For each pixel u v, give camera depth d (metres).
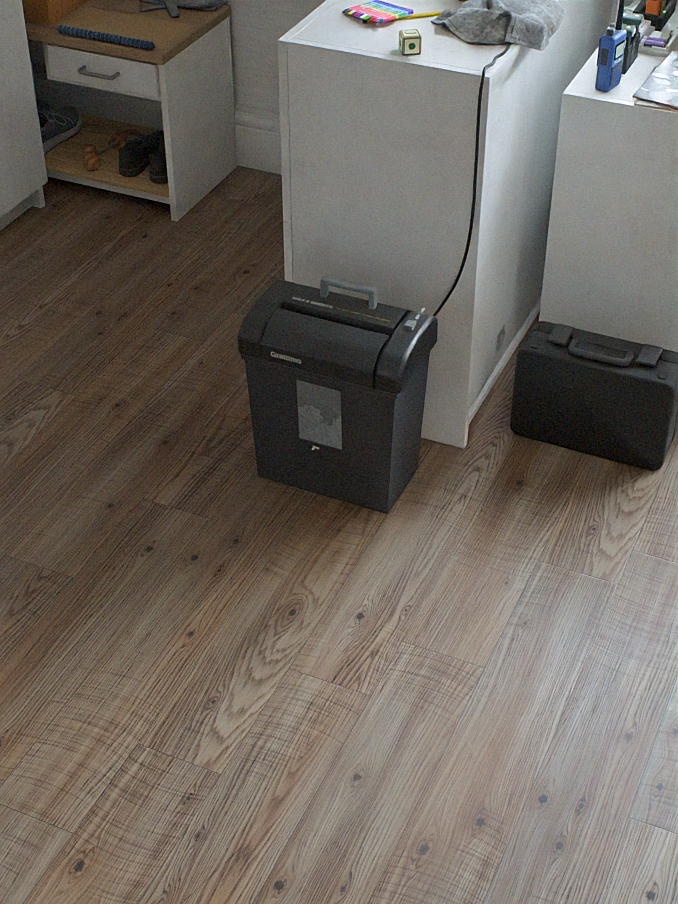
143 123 3.895
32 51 3.885
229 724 2.296
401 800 2.176
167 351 3.141
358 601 2.519
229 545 2.636
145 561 2.602
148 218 3.616
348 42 2.482
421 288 2.676
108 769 2.224
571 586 2.548
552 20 2.578
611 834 2.126
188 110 3.506
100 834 2.128
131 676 2.379
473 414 2.859
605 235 2.782
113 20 3.482
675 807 2.165
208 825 2.140
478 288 2.682
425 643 2.438
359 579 2.564
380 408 2.546
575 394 2.774
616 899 2.038
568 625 2.471
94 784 2.201
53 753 2.250
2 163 3.419
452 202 2.537
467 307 2.657
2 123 3.377
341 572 2.578
